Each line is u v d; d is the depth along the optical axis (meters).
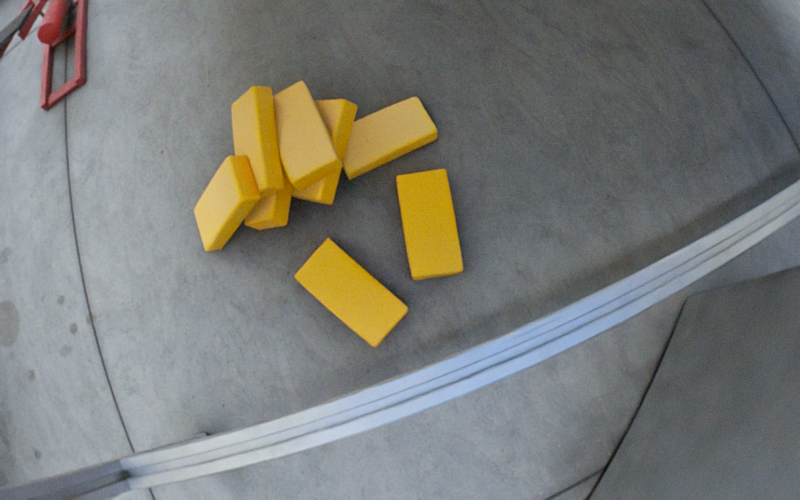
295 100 0.534
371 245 0.577
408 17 0.655
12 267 0.588
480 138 0.605
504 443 0.517
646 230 0.570
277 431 0.325
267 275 0.572
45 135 0.643
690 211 0.574
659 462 0.388
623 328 0.542
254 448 0.328
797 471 0.195
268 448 0.322
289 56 0.646
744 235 0.353
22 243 0.597
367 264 0.571
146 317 0.563
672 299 0.547
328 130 0.547
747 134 0.600
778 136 0.599
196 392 0.540
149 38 0.674
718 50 0.639
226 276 0.573
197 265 0.578
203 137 0.620
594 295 0.341
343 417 0.333
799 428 0.218
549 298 0.555
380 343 0.549
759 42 0.647
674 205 0.576
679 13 0.657
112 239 0.591
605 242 0.568
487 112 0.613
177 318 0.562
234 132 0.537
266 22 0.664
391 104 0.620
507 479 0.506
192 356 0.551
